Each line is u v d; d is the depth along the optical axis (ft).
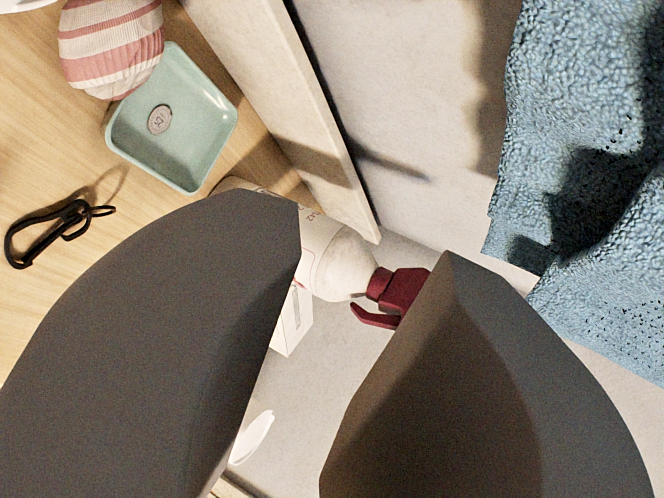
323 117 1.198
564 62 0.355
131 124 0.939
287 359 2.360
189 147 1.168
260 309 0.165
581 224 0.720
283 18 0.835
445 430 0.192
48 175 0.788
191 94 1.077
